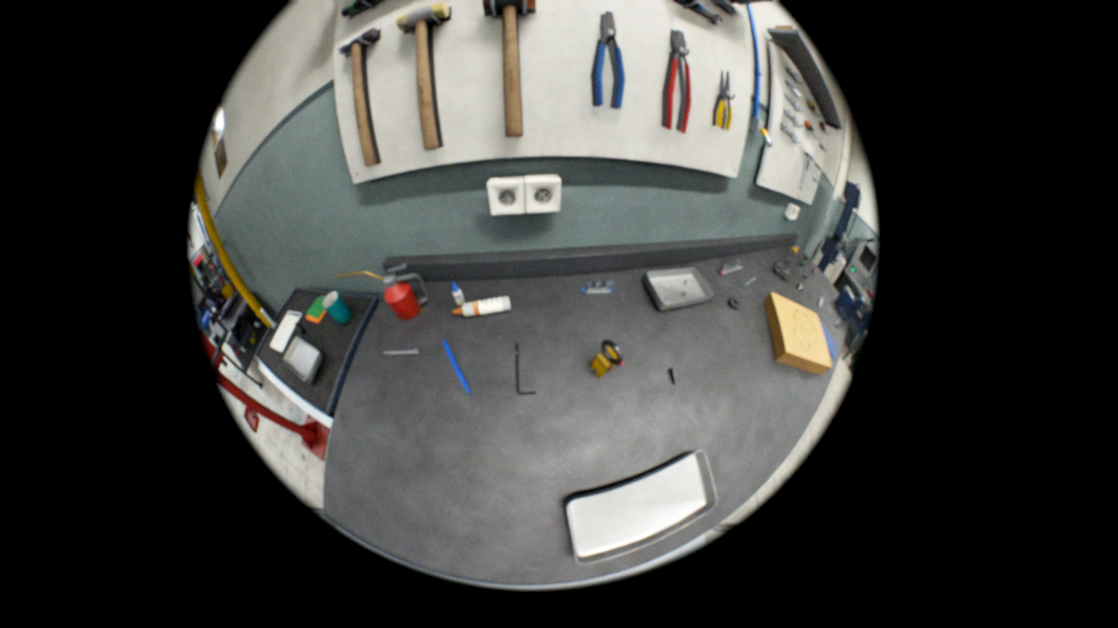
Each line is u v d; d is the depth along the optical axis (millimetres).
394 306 398
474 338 408
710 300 442
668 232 552
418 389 296
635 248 548
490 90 297
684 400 250
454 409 275
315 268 547
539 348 389
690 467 129
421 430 229
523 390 315
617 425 244
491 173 428
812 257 988
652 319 425
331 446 124
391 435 204
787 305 292
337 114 277
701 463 122
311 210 406
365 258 536
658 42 225
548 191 429
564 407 285
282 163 284
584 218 509
